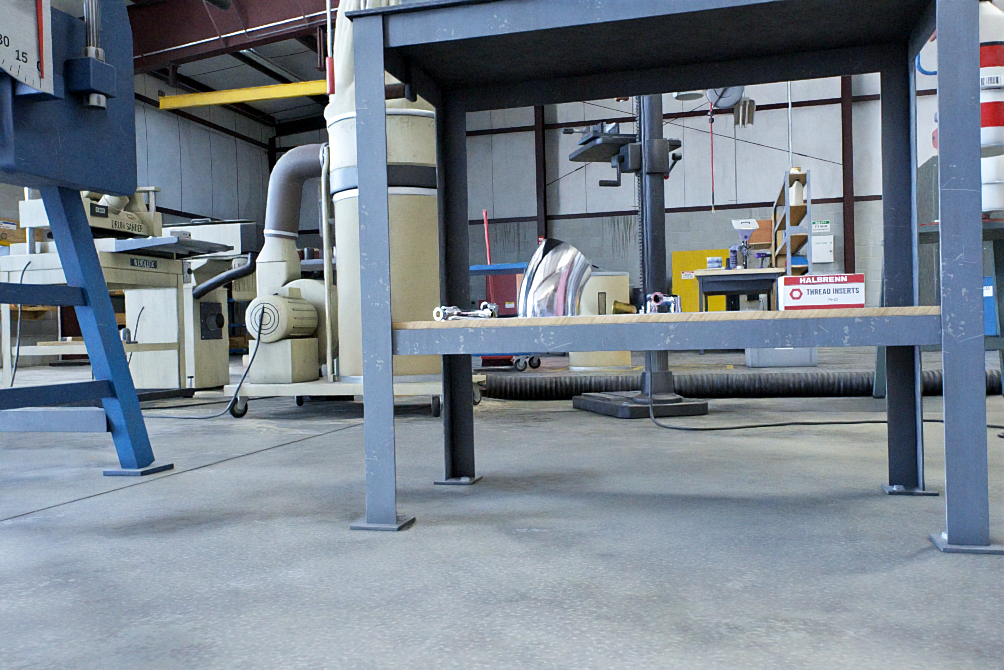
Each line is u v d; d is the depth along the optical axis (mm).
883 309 1188
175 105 11701
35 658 848
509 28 1311
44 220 4042
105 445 2560
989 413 2809
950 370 1159
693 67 1657
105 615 973
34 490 1813
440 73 1675
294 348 3355
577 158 3307
